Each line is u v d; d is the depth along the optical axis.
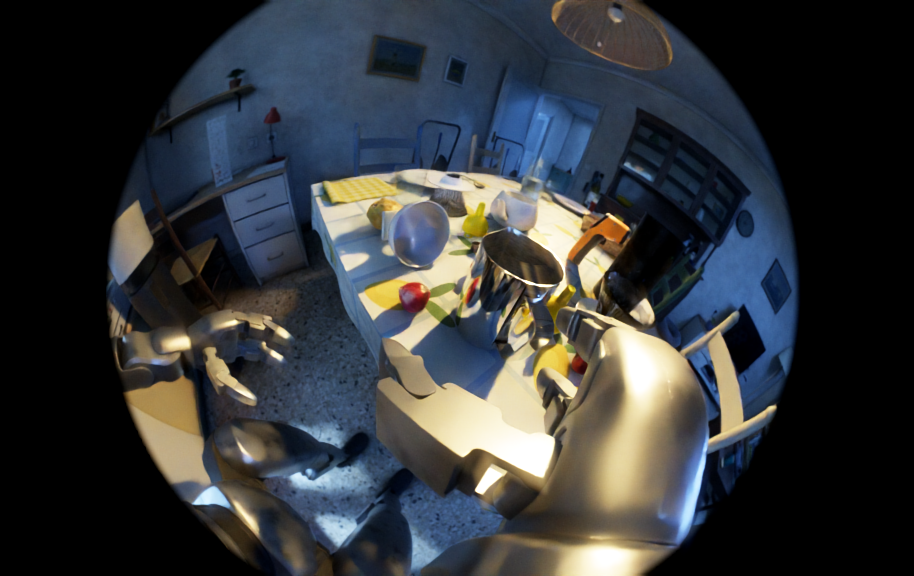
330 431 0.598
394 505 0.289
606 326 0.080
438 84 1.240
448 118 1.606
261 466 0.100
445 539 0.350
